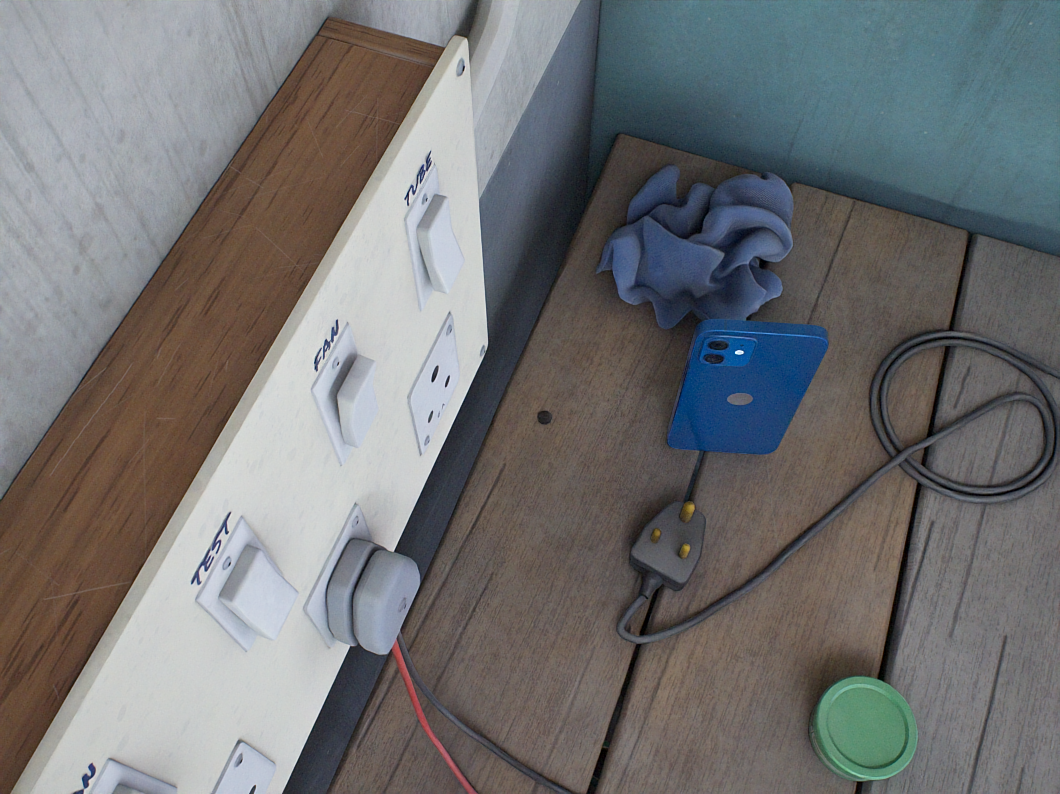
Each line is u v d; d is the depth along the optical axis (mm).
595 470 650
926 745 568
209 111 292
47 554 249
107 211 261
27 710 230
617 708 1160
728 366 560
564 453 655
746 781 559
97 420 267
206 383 272
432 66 331
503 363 805
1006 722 574
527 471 649
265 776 373
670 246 678
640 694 581
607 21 740
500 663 590
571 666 589
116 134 255
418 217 340
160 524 253
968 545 626
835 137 755
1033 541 627
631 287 703
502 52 465
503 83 563
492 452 656
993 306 712
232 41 292
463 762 563
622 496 641
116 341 279
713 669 588
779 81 730
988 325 704
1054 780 559
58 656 236
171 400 270
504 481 646
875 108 720
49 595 244
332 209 301
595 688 583
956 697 581
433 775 560
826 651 594
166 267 291
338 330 306
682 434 638
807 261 731
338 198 303
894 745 542
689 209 699
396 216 323
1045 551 624
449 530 630
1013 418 669
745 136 787
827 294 717
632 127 823
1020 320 706
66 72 231
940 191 763
